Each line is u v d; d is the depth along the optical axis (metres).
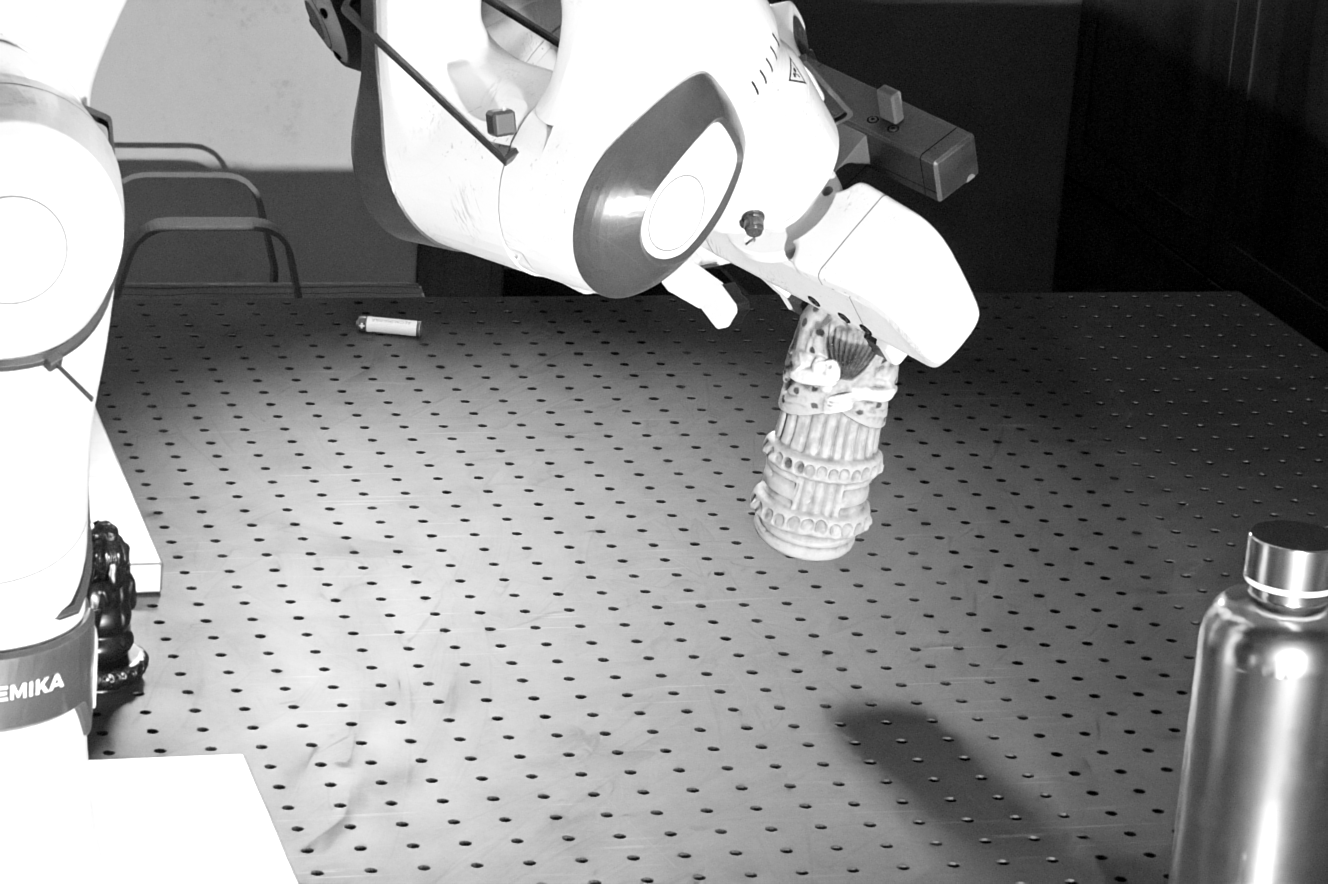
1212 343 2.733
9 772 1.599
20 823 1.602
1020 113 5.088
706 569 2.210
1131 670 2.103
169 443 2.361
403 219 1.841
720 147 1.794
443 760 1.917
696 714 1.998
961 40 5.033
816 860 1.833
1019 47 5.057
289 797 1.860
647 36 1.767
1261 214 4.497
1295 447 2.512
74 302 1.484
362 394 2.480
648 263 1.782
